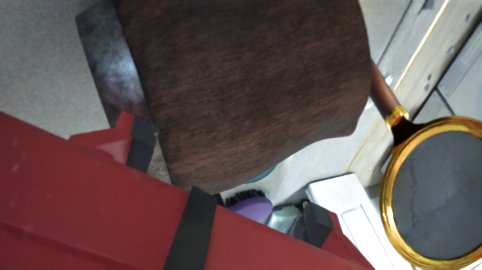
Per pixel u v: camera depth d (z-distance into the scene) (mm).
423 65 2192
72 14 284
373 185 3071
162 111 236
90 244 95
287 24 252
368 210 2628
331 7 261
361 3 396
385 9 416
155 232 108
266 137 269
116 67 229
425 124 344
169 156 251
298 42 255
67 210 98
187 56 230
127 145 149
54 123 342
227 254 118
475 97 2197
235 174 279
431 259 344
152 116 236
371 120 2371
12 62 290
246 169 280
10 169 97
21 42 283
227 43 236
